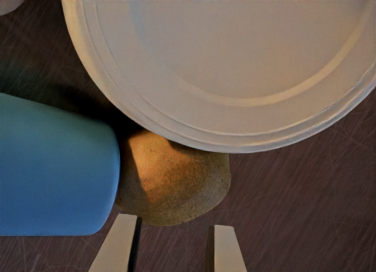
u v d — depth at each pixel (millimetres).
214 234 292
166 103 306
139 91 302
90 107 356
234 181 386
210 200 342
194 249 394
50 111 322
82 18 287
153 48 298
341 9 311
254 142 321
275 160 388
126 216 295
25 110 312
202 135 314
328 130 389
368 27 315
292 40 311
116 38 292
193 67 305
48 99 350
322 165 395
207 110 311
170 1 294
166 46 299
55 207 311
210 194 340
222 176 342
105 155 318
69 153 310
